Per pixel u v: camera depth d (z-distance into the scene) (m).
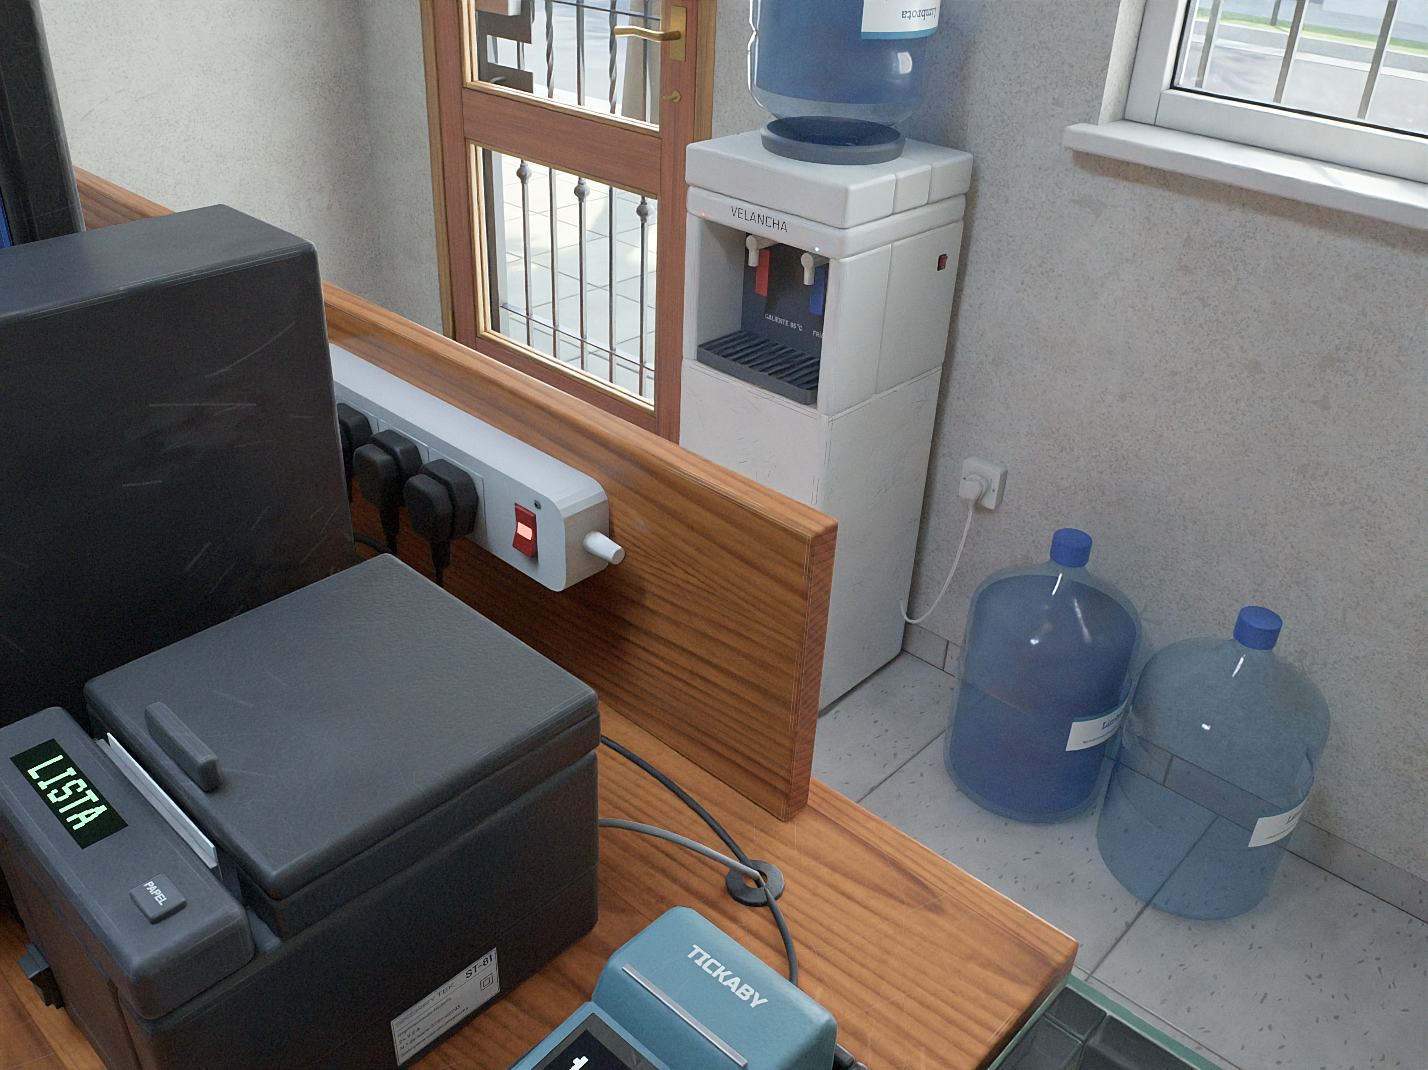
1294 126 1.606
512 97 2.574
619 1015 0.443
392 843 0.412
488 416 0.657
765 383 1.860
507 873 0.467
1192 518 1.834
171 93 2.580
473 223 2.827
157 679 0.461
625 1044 0.435
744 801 0.618
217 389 0.507
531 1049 0.454
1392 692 1.711
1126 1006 1.647
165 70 2.551
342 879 0.400
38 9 0.510
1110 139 1.662
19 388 0.446
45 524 0.473
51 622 0.490
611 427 0.599
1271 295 1.635
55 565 0.482
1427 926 1.786
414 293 3.090
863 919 0.554
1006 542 2.091
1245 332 1.678
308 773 0.421
